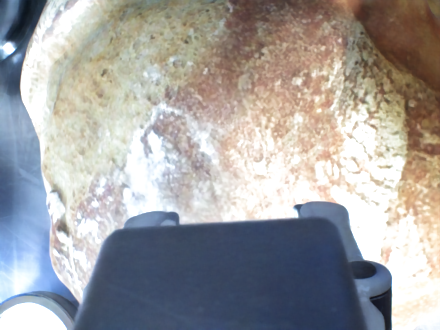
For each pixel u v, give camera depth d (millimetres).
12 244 392
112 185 243
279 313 82
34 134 390
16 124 396
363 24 229
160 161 235
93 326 82
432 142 226
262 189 226
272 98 224
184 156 232
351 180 224
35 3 389
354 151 224
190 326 80
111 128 243
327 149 224
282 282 88
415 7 237
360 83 224
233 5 235
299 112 223
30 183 389
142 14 247
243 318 81
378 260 232
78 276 271
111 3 259
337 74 224
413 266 235
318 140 223
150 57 238
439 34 242
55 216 268
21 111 395
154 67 236
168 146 233
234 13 233
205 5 238
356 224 227
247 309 83
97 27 260
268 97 224
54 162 266
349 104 223
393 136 223
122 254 97
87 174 249
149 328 81
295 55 226
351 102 223
